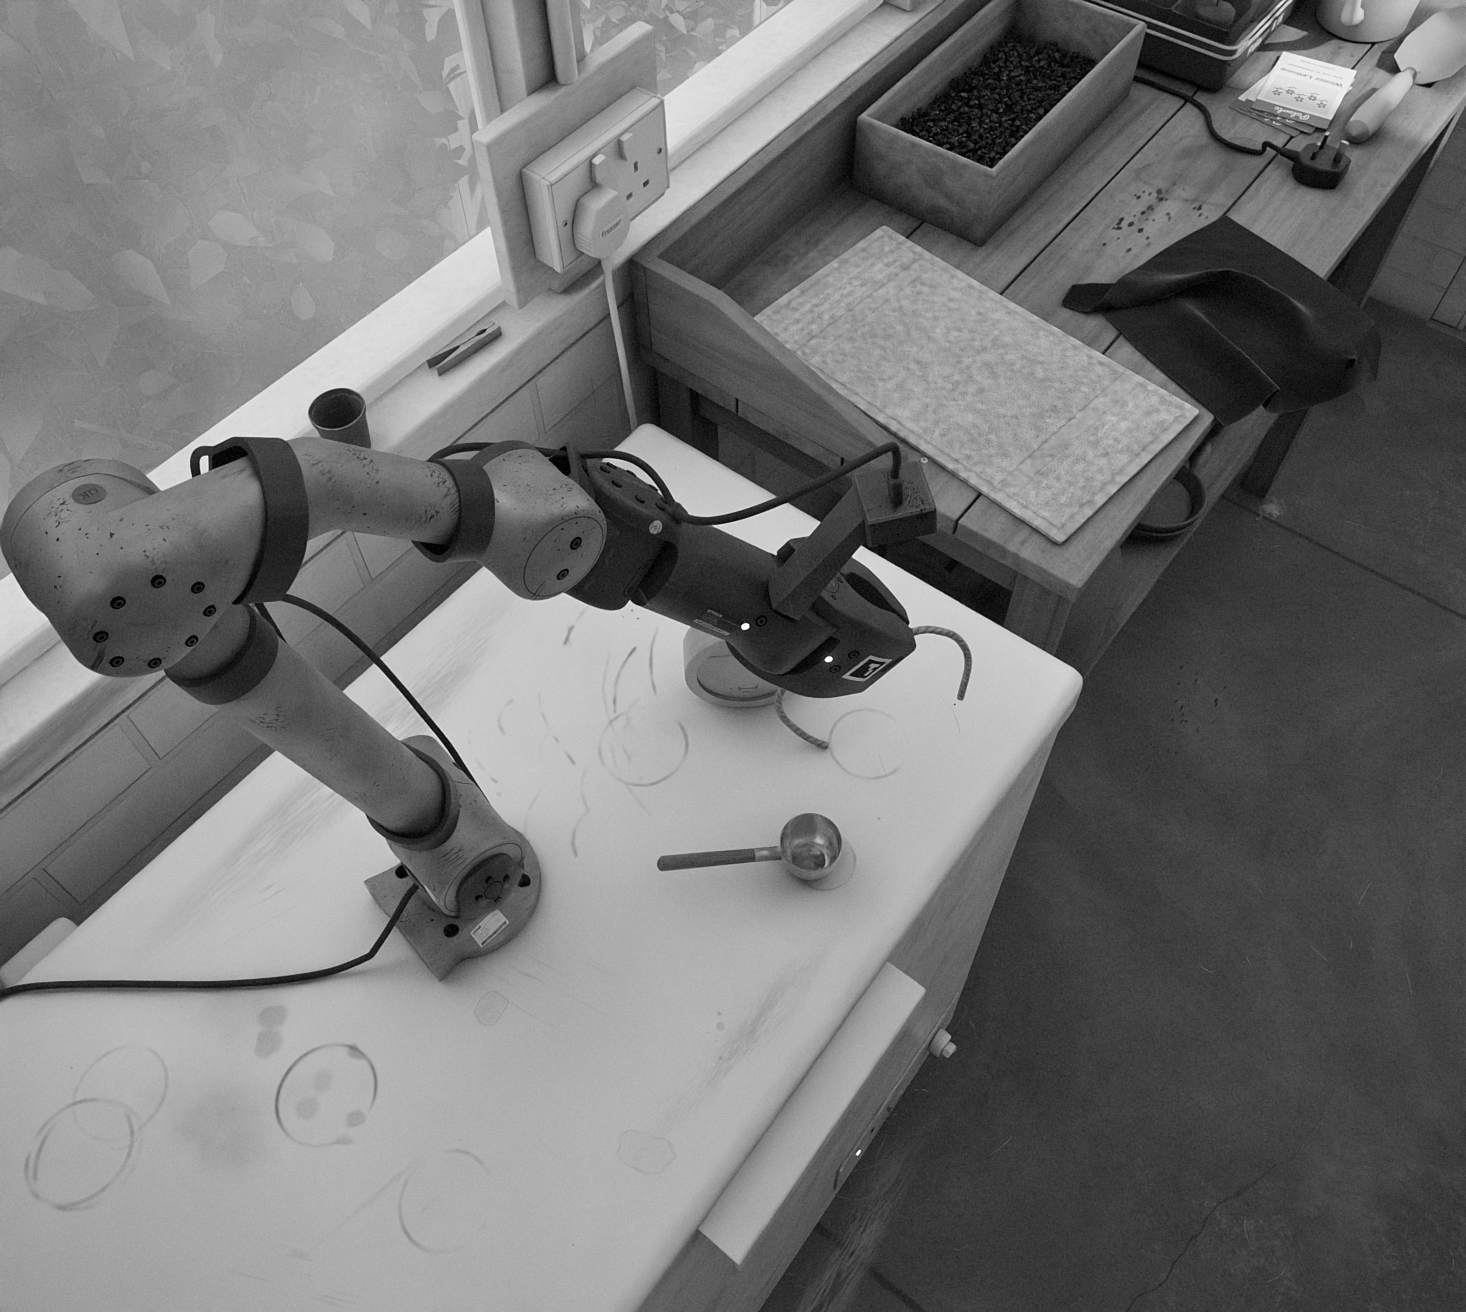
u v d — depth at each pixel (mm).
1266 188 1386
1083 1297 1554
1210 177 1397
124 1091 860
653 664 1052
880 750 1004
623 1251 803
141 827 1050
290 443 567
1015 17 1498
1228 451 2010
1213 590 2156
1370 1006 1754
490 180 1001
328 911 931
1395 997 1761
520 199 1034
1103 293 1282
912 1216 1605
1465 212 2348
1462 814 1918
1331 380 1232
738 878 943
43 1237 811
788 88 1350
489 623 1076
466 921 899
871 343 1247
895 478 730
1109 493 1135
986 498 1140
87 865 1021
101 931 924
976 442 1172
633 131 1059
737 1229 825
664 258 1189
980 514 1129
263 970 906
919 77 1376
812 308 1276
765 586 808
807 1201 1342
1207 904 1838
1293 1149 1650
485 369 1115
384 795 747
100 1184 827
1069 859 1877
